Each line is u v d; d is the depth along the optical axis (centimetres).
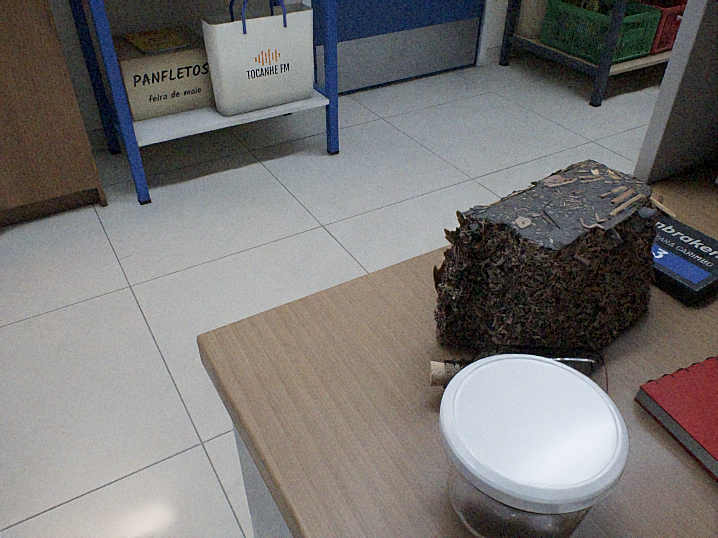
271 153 230.6
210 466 122.1
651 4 295.3
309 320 43.9
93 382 139.7
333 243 183.7
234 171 219.3
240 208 199.4
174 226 190.9
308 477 33.7
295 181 213.6
